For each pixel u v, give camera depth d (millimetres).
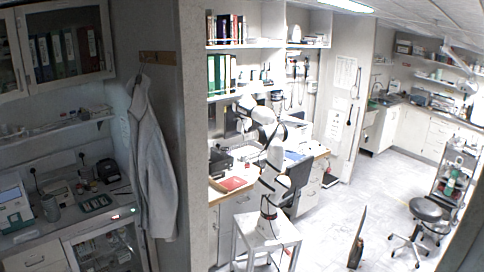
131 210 1828
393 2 1360
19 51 1288
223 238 2309
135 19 1261
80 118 1816
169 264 1941
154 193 1397
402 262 2288
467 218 402
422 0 1039
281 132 1698
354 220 2901
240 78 2360
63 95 1809
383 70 4187
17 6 1175
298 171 2259
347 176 3439
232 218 2263
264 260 2524
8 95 1354
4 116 1646
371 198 3242
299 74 2967
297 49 2538
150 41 1217
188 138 1230
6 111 1641
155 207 1424
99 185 1979
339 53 3000
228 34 2033
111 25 1514
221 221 2202
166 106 1293
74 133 1968
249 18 2325
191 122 1203
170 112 1281
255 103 1982
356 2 1651
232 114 2468
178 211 1546
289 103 3098
